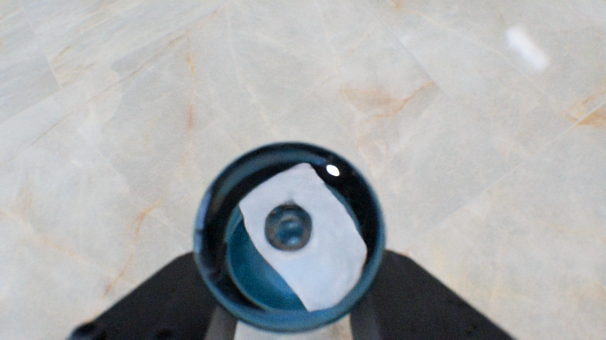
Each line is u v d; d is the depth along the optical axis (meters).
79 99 0.268
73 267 0.229
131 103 0.266
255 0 0.295
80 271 0.228
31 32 0.289
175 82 0.271
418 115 0.259
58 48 0.283
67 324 0.218
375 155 0.250
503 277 0.223
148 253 0.231
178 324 0.075
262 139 0.255
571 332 0.212
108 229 0.236
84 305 0.221
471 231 0.232
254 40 0.282
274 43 0.281
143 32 0.286
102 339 0.069
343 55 0.276
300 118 0.260
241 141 0.255
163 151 0.253
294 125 0.258
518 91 0.264
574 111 0.258
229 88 0.269
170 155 0.252
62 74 0.275
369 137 0.254
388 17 0.287
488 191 0.241
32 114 0.265
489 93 0.264
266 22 0.287
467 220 0.235
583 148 0.249
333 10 0.290
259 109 0.263
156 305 0.081
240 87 0.269
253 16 0.289
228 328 0.096
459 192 0.241
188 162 0.250
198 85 0.270
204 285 0.088
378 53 0.276
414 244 0.230
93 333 0.068
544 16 0.286
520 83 0.266
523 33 0.281
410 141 0.253
